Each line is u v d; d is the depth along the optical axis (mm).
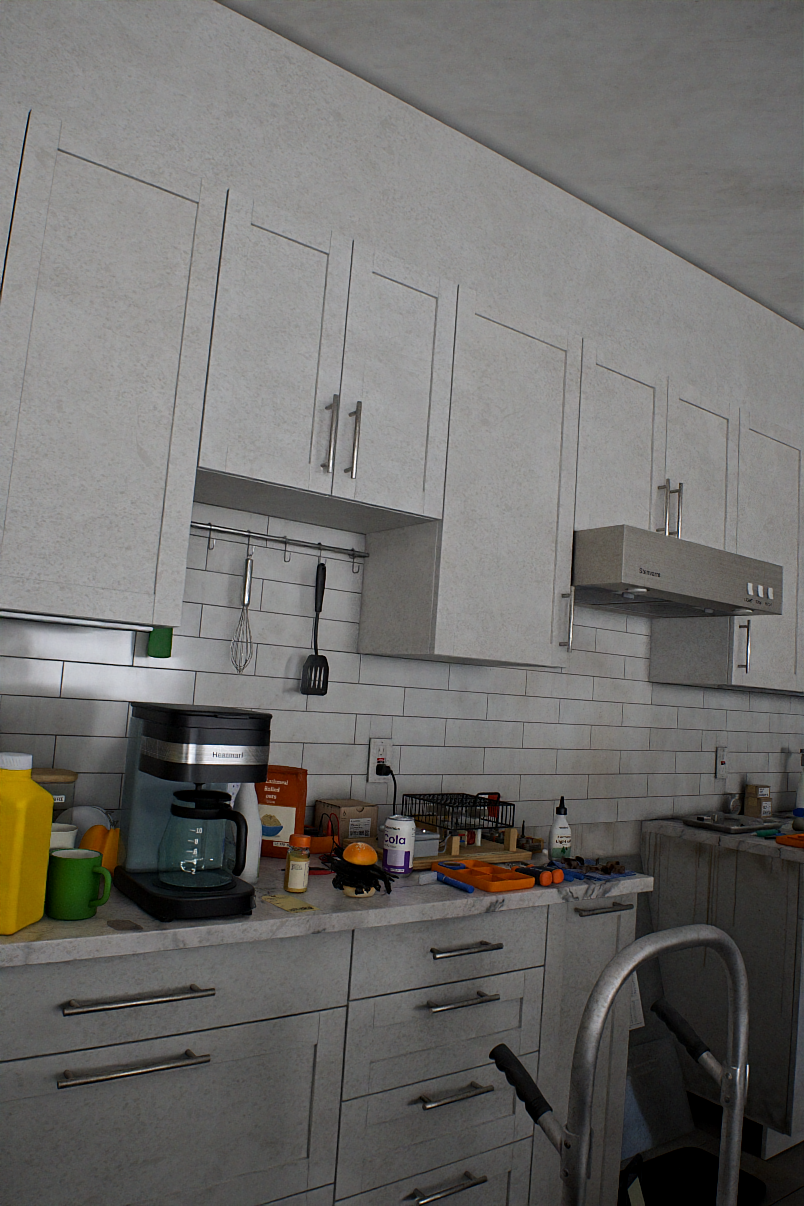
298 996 1483
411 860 1817
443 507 2072
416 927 1638
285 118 1878
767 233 2533
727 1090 1314
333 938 1530
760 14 1707
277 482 1808
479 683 2543
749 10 1700
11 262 1506
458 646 2078
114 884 1510
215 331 1737
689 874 2780
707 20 1739
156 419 1666
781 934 2501
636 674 2966
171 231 1698
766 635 2888
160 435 1670
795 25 1726
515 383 2241
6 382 1496
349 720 2273
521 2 1736
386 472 1985
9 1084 1200
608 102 2024
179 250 1707
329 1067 1512
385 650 2193
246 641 2023
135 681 1941
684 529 2641
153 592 1649
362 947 1565
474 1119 1714
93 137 1601
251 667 2112
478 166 2215
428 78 1990
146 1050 1321
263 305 1814
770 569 2596
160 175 1679
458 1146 1676
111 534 1605
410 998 1623
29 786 1260
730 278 2826
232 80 1803
